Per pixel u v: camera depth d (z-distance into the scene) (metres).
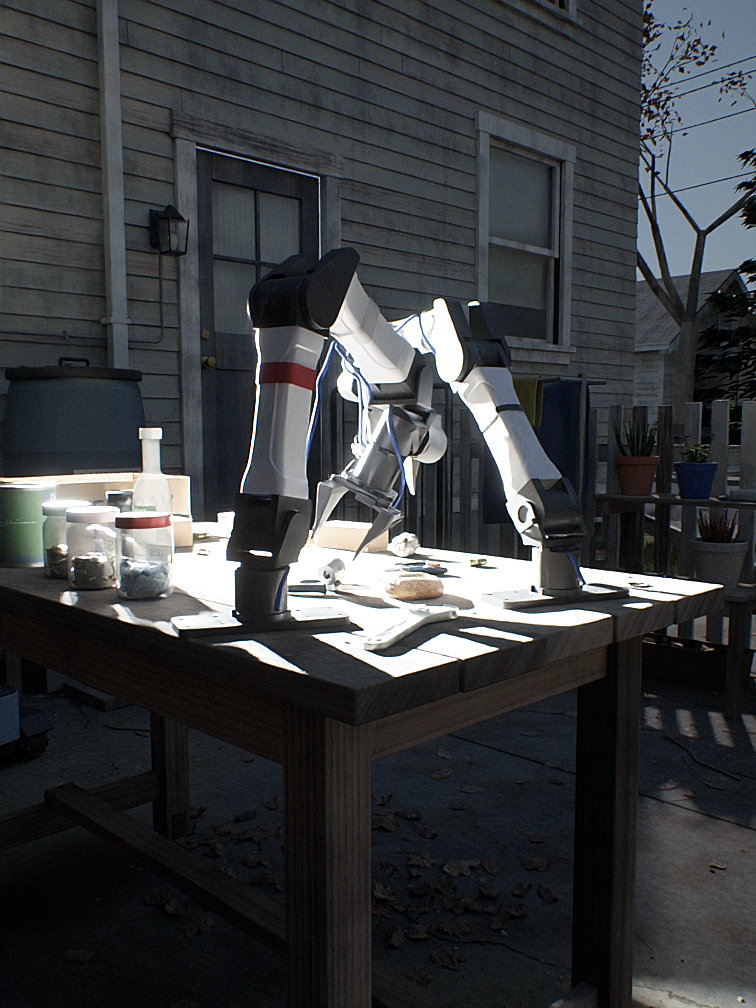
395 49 5.385
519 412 1.265
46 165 3.980
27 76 3.895
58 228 4.035
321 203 5.104
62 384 3.489
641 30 7.259
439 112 5.700
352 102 5.191
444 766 2.774
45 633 1.383
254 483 1.048
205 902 1.629
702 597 1.263
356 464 5.423
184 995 1.661
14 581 1.372
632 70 7.204
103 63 4.017
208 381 4.680
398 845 2.252
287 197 4.983
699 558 3.285
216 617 1.057
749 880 2.072
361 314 1.147
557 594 1.178
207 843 2.267
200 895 1.639
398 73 5.431
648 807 2.470
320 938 0.944
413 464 1.561
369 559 1.585
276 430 1.039
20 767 2.780
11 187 3.881
